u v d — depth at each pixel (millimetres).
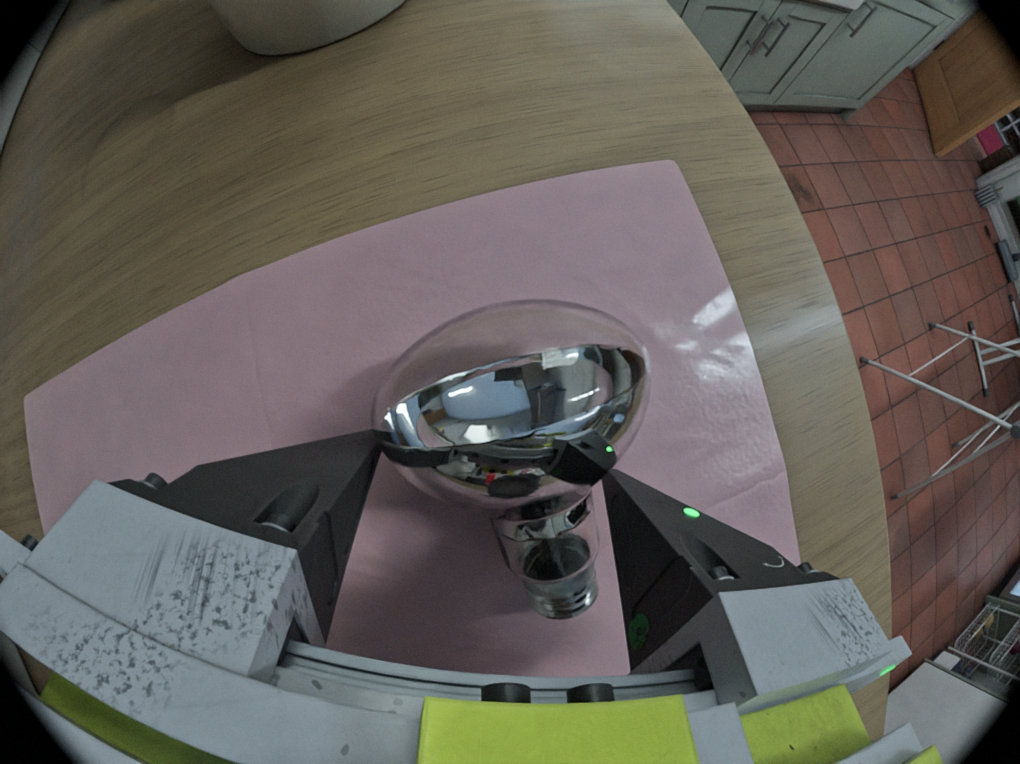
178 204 157
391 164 162
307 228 157
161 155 160
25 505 132
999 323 1188
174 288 152
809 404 157
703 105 174
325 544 67
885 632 145
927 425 1099
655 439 152
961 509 1067
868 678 56
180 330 149
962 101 1028
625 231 161
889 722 796
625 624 87
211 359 148
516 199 161
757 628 53
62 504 134
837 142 1224
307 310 153
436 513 146
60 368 144
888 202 1206
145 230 155
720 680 50
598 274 158
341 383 150
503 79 170
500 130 166
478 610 141
